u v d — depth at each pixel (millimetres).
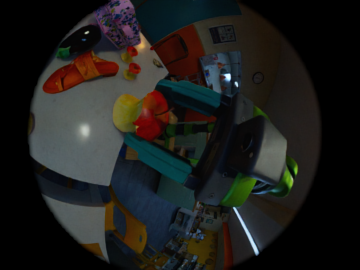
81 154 108
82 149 113
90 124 138
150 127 66
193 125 459
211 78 4354
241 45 519
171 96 82
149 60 313
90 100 128
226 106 56
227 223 2060
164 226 1336
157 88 76
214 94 58
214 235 1698
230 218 2119
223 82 4142
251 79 1028
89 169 122
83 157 112
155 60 340
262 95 1167
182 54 1146
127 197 755
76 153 95
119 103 72
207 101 59
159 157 56
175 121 919
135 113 67
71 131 86
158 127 74
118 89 207
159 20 424
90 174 120
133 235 180
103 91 160
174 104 2026
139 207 875
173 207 1881
